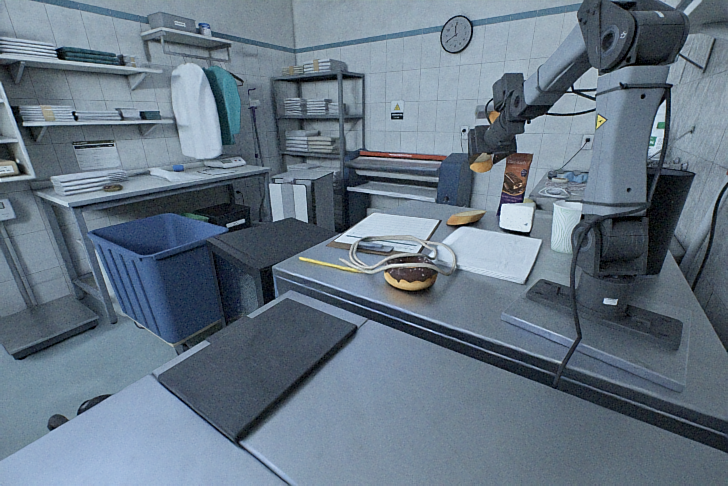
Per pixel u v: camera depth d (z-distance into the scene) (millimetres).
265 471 296
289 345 443
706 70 1393
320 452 312
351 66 3681
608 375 400
